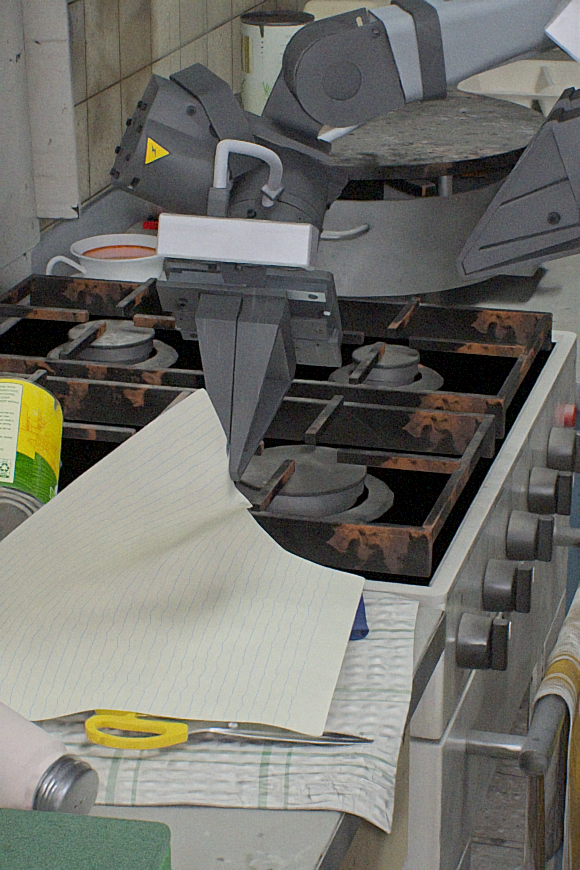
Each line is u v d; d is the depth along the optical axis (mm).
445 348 1853
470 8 1341
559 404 1907
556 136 1038
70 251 2385
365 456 1597
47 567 1290
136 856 1079
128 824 1108
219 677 1298
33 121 2052
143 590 1373
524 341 1957
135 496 1289
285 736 1251
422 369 1895
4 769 1153
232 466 1313
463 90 2835
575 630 1727
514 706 1803
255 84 2214
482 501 1600
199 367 1913
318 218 1369
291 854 1142
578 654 1697
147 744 1234
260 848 1148
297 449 1652
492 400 1731
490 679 1666
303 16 2235
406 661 1352
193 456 1298
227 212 1286
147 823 1109
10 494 1457
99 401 1772
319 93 1343
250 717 1255
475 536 1542
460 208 2177
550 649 1994
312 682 1298
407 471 1675
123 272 2193
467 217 2186
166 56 2623
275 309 1306
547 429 1848
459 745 1554
